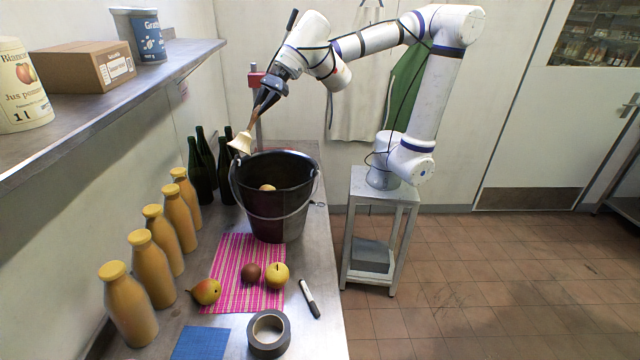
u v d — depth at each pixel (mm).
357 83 2054
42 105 405
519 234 2539
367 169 1811
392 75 2037
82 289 708
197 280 952
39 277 590
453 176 2564
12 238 535
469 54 2029
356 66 1992
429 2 1853
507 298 1988
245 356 756
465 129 2330
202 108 1605
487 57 2044
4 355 520
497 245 2418
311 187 1034
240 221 1205
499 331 1787
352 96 2100
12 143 359
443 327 1800
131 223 918
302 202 1019
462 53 1159
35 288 581
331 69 978
